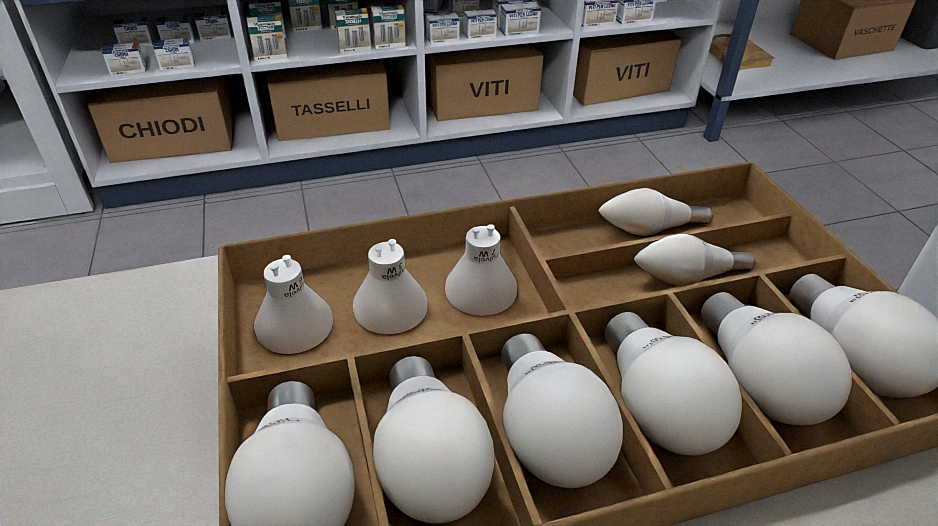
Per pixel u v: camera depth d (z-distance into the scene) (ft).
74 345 1.397
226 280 1.426
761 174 1.737
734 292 1.468
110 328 1.435
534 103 7.474
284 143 6.919
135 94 6.307
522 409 1.078
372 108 6.950
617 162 7.475
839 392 1.127
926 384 1.184
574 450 1.021
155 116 6.382
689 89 7.804
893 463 1.211
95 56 6.175
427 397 1.062
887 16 8.115
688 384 1.087
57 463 1.184
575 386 1.070
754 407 1.182
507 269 1.478
